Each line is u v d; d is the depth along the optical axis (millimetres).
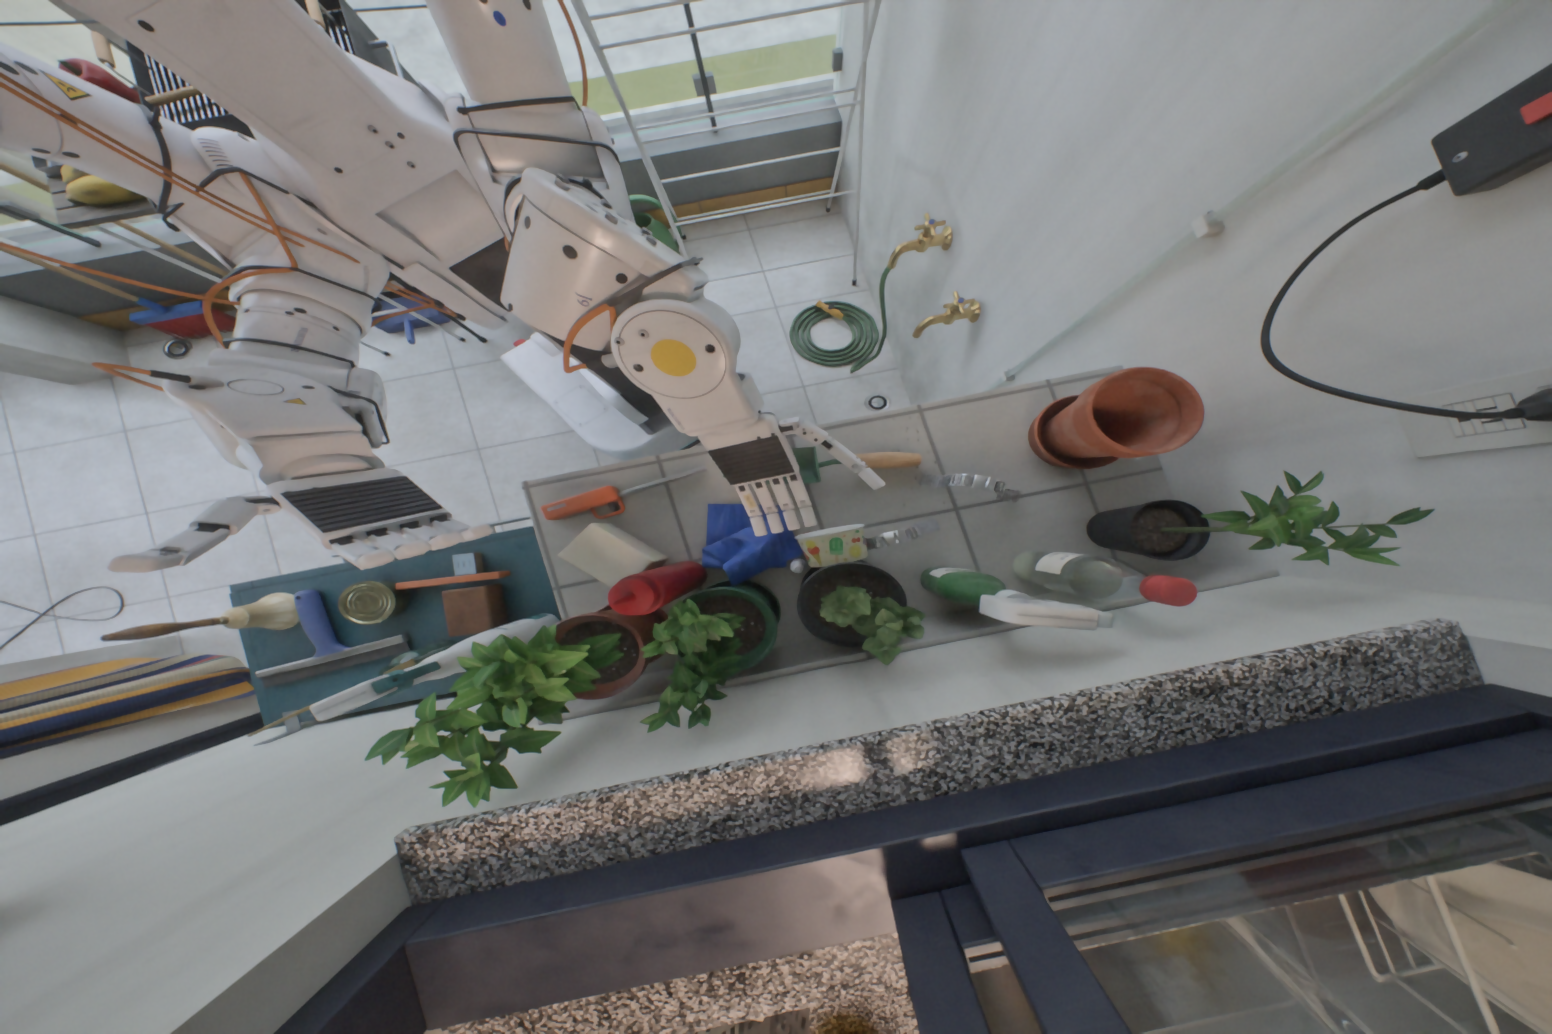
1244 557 483
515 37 293
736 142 1183
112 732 1002
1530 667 249
